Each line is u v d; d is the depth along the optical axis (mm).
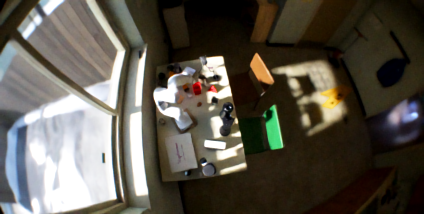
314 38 2372
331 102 2050
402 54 846
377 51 1464
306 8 1670
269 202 1673
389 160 1308
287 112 2136
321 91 2303
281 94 2240
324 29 2091
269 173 1821
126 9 786
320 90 2310
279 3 1762
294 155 1907
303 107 2175
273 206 1650
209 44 2551
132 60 1143
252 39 2519
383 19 1005
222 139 1244
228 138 1248
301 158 1890
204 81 1339
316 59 2581
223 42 2580
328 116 2134
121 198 724
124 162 849
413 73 677
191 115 1290
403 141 1900
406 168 786
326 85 2359
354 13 1519
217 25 2760
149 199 777
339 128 2059
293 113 2133
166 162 1158
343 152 1903
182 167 1094
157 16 1649
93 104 686
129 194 773
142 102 1023
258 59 1449
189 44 2470
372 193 916
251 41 2571
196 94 1369
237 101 1650
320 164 1848
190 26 2736
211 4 2829
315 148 1940
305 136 2007
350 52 2242
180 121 1135
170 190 1301
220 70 1481
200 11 2950
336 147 1939
